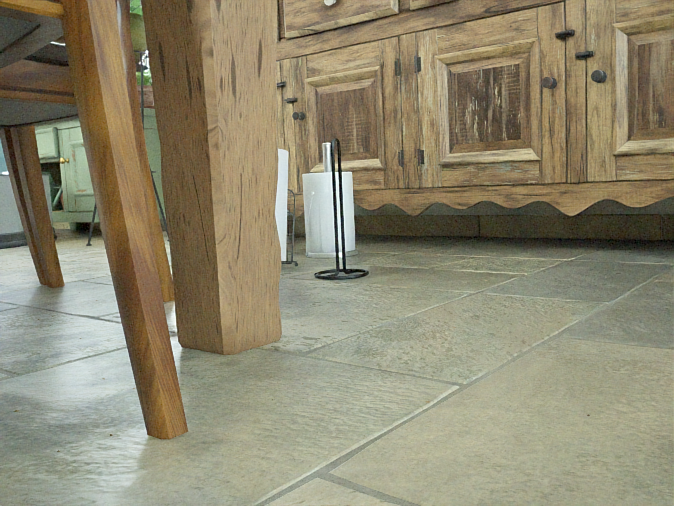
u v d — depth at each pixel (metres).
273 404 0.632
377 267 1.565
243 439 0.549
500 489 0.441
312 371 0.735
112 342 0.922
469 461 0.487
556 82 1.580
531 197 1.656
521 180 1.666
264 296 0.854
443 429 0.550
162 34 0.807
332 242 1.798
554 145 1.602
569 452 0.493
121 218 0.546
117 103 0.548
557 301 1.062
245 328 0.833
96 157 0.548
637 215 1.893
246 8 0.803
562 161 1.595
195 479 0.478
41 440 0.568
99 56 0.538
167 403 0.557
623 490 0.432
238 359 0.800
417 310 1.042
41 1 0.524
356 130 1.974
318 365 0.758
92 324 1.053
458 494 0.437
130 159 0.554
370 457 0.502
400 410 0.599
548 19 1.577
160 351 0.558
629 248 1.700
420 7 1.782
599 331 0.852
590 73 1.530
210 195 0.790
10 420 0.622
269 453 0.518
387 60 1.876
